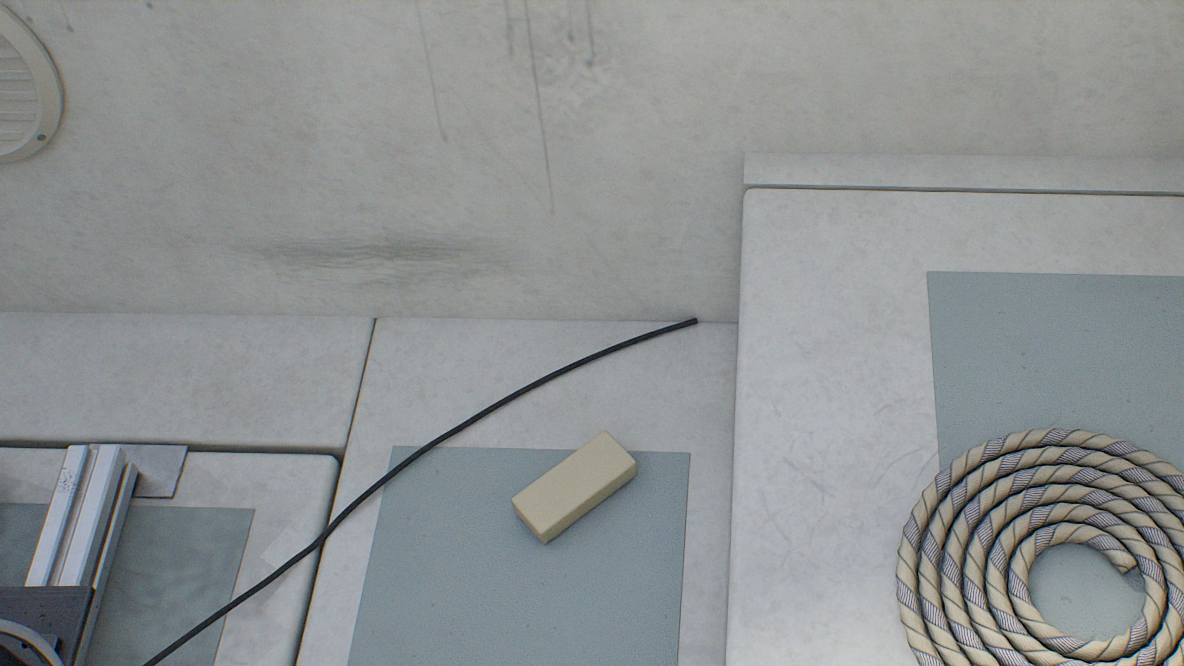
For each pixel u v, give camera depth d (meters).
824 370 0.655
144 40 0.695
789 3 0.673
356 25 0.686
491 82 0.710
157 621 0.715
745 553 0.598
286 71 0.707
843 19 0.679
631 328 0.829
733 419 0.791
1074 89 0.707
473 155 0.744
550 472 0.748
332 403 0.797
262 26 0.688
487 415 0.792
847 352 0.661
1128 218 0.712
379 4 0.677
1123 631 0.575
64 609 0.677
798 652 0.571
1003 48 0.690
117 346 0.821
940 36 0.685
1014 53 0.692
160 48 0.698
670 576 0.731
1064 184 0.726
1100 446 0.621
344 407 0.795
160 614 0.718
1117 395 0.645
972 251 0.699
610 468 0.750
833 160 0.736
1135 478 0.612
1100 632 0.575
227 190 0.765
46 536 0.708
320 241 0.791
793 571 0.593
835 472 0.622
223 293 0.822
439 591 0.725
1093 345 0.662
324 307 0.829
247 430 0.786
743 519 0.608
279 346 0.821
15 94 0.710
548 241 0.788
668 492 0.761
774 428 0.636
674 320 0.832
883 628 0.577
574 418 0.791
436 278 0.810
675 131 0.730
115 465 0.735
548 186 0.759
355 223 0.781
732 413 0.793
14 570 0.733
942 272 0.689
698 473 0.769
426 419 0.790
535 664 0.701
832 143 0.734
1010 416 0.638
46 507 0.755
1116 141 0.730
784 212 0.714
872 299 0.680
